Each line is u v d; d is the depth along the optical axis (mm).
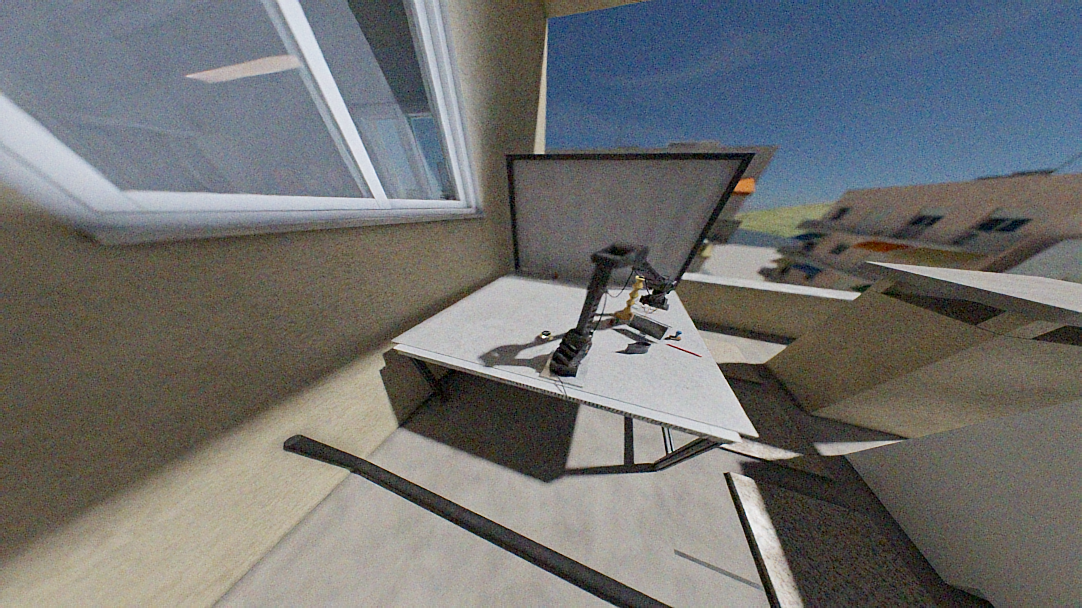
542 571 665
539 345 818
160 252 385
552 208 1332
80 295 335
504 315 1019
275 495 651
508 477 887
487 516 775
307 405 665
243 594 603
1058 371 738
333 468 800
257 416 565
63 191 320
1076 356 697
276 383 582
